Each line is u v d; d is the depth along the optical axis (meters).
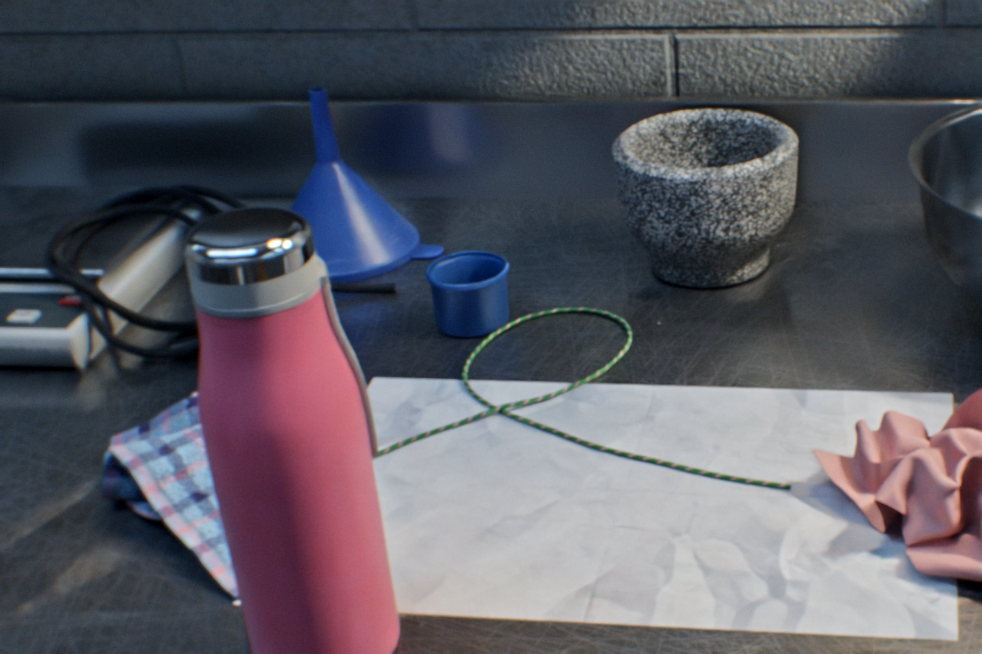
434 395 0.973
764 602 0.773
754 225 1.051
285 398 0.655
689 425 0.926
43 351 1.018
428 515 0.856
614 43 1.198
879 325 1.026
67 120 1.271
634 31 1.192
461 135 1.228
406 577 0.806
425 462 0.904
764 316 1.046
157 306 1.106
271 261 0.633
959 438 0.855
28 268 1.075
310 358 0.659
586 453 0.904
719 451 0.899
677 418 0.934
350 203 1.131
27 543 0.851
